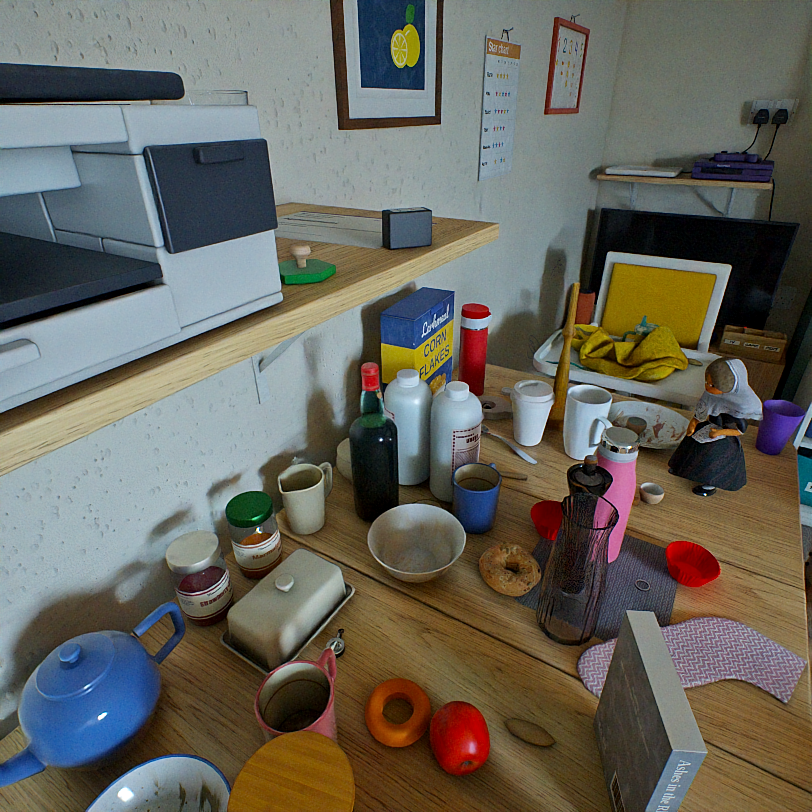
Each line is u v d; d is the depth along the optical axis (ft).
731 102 6.653
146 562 2.465
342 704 2.075
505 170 4.785
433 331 3.439
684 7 6.496
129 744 1.855
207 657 2.257
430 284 4.152
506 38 4.192
